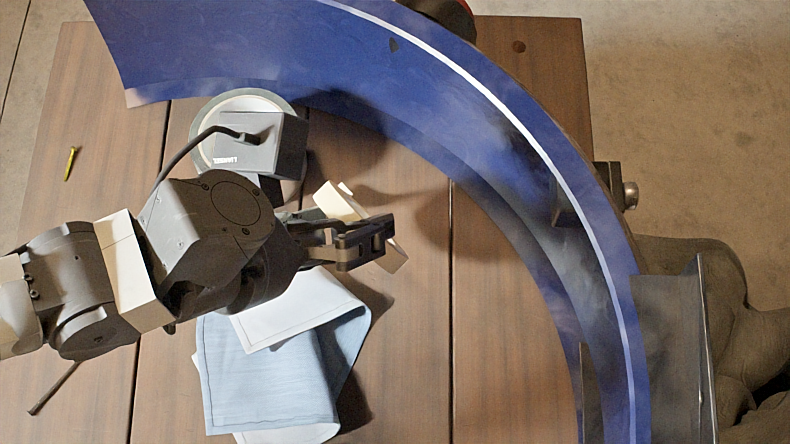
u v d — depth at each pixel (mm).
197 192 533
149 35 889
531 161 821
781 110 1838
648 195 1760
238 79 936
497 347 826
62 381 814
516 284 850
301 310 819
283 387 803
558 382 813
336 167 900
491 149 866
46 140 916
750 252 1710
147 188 893
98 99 935
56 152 910
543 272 851
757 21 1930
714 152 1798
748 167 1784
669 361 612
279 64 924
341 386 811
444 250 864
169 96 931
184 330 834
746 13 1938
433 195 887
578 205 658
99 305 506
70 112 929
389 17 726
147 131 918
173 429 797
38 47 1914
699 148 1802
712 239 1643
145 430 796
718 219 1739
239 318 818
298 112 925
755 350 1441
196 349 827
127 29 873
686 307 614
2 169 1794
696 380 586
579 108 926
